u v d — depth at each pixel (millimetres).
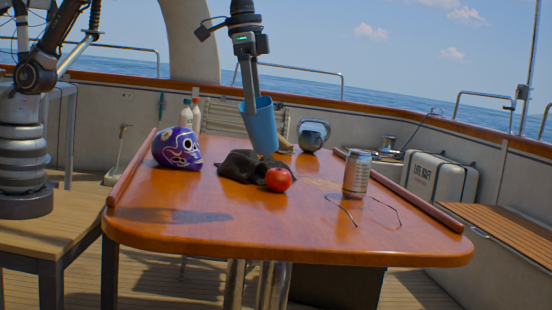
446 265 883
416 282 2653
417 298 2435
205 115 2554
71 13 916
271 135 913
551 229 2404
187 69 4196
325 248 841
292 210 1055
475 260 2311
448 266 886
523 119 2888
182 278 2309
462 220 2454
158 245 790
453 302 2419
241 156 1280
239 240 822
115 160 4234
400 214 1136
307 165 1634
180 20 3986
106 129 4177
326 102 4434
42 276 822
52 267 819
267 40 882
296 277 2212
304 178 1413
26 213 947
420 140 4253
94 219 1024
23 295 1888
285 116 2592
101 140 4188
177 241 793
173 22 3988
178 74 4203
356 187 1217
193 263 2547
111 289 1215
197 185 1163
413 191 3673
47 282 824
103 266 1205
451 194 3204
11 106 928
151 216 883
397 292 2490
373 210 1143
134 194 1010
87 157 4189
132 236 792
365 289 2142
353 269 2143
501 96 3203
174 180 1181
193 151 1307
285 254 826
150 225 833
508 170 2948
